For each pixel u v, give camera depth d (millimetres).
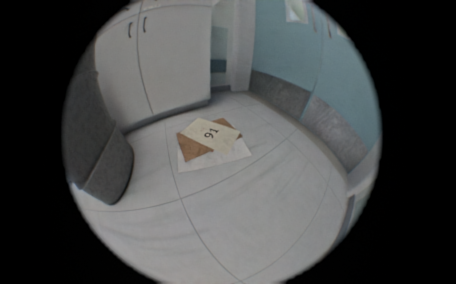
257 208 257
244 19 445
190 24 254
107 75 166
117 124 381
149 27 148
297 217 189
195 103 721
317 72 350
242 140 501
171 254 91
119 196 185
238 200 285
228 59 863
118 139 264
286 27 295
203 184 328
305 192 264
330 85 294
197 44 377
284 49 489
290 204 243
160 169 354
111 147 200
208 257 111
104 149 152
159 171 346
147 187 279
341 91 217
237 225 214
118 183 198
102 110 154
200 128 560
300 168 363
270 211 240
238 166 392
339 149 332
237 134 530
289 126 626
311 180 300
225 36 635
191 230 191
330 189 216
